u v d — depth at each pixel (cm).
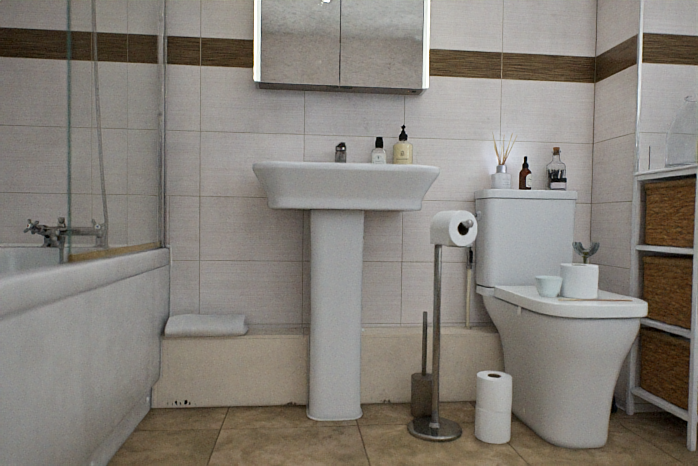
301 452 149.9
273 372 186.9
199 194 195.0
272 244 198.3
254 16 194.9
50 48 187.8
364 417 177.5
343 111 199.4
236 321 182.7
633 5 185.8
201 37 193.2
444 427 165.4
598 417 154.2
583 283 154.7
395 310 204.0
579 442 154.4
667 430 170.0
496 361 195.3
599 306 144.1
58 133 189.0
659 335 172.1
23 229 188.9
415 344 191.9
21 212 188.6
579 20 207.9
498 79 205.3
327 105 198.7
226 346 184.8
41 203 189.2
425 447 154.4
